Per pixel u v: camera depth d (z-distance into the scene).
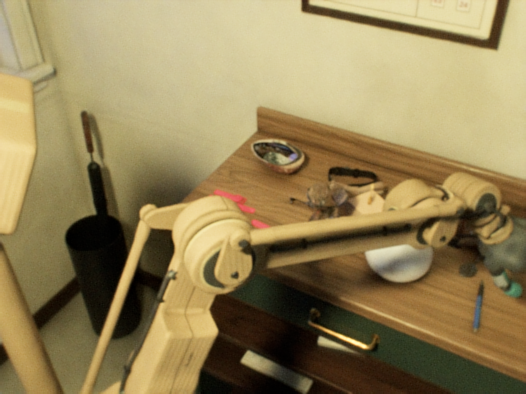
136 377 0.820
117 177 2.186
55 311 2.374
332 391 1.598
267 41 1.510
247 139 1.611
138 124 1.953
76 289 2.452
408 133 1.454
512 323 1.104
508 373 1.044
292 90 1.558
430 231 0.844
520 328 1.095
